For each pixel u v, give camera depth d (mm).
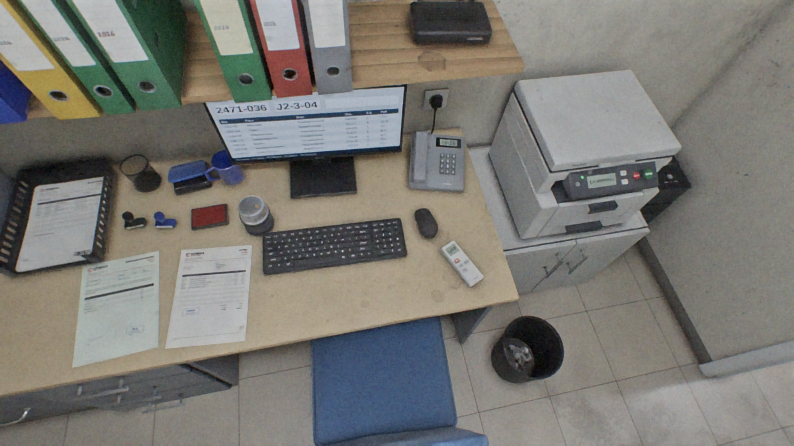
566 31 1295
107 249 1244
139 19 697
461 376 1838
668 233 2017
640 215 1608
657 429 1785
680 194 1839
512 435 1735
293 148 1268
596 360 1914
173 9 880
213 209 1322
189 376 1357
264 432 1678
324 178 1407
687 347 1974
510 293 1262
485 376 1845
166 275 1217
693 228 1869
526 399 1809
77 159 1342
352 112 1172
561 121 1278
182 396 1606
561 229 1489
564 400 1818
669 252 2028
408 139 1537
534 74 1430
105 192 1286
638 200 1409
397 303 1222
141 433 1647
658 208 1936
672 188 1780
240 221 1321
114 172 1362
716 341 1835
